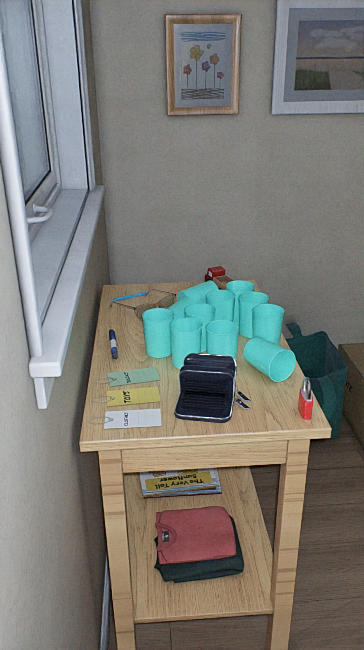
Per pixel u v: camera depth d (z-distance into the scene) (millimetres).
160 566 1440
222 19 1896
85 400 1174
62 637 865
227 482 1736
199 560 1400
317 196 2205
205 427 1078
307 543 1771
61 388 956
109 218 2182
